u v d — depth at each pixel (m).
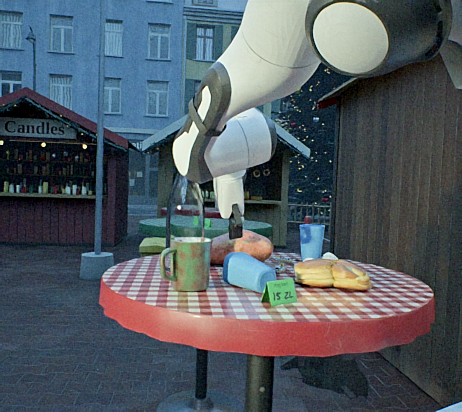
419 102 2.828
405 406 2.501
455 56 0.419
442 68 2.586
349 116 4.006
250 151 0.725
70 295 4.687
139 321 0.704
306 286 0.861
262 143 0.729
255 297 0.759
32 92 7.604
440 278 2.546
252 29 0.491
